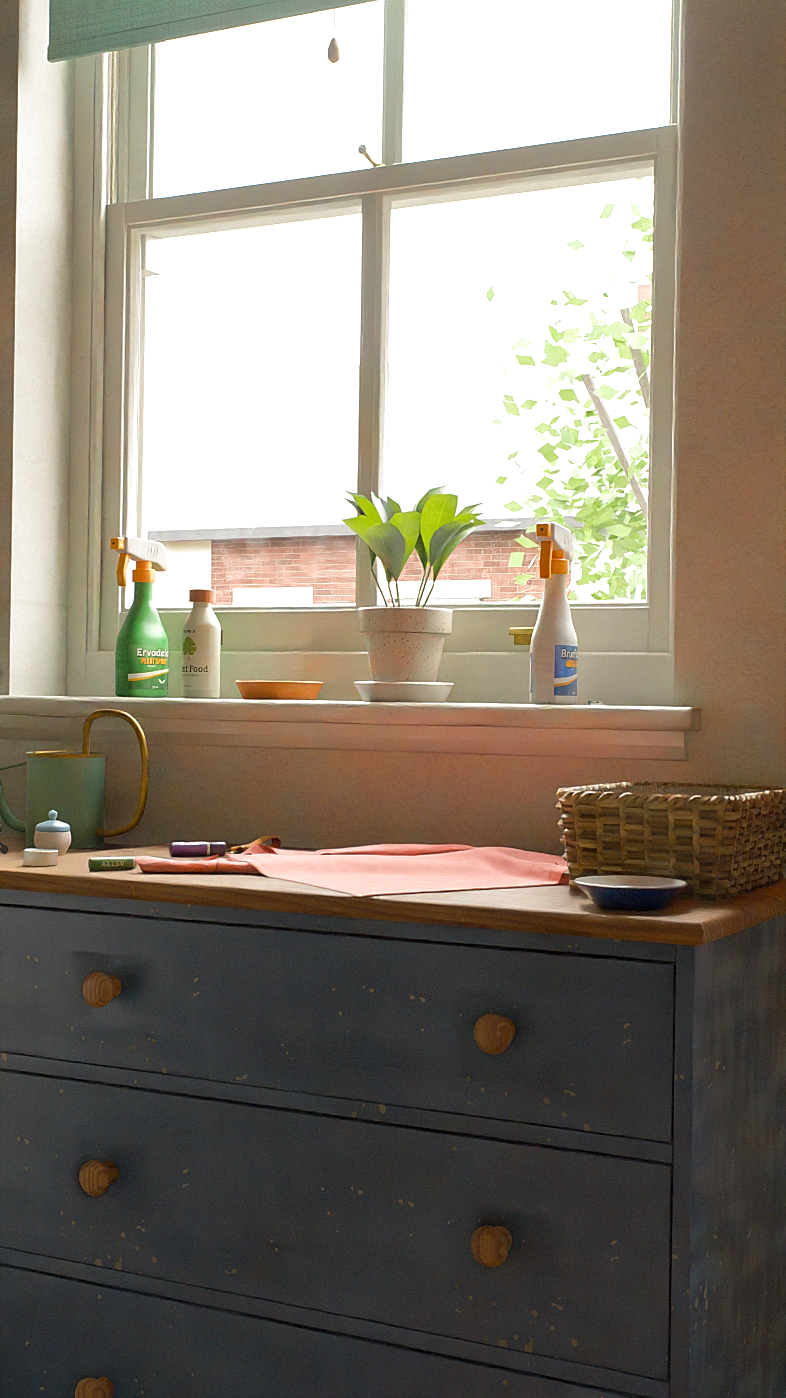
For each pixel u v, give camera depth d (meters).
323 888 1.815
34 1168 1.951
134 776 2.455
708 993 1.642
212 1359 1.841
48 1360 1.940
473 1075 1.705
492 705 2.166
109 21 2.533
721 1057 1.681
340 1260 1.772
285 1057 1.803
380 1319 1.750
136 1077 1.890
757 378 2.051
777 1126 1.861
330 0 2.359
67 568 2.673
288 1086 1.801
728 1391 1.715
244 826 2.371
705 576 2.078
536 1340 1.673
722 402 2.070
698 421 2.084
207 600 2.426
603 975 1.645
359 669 2.440
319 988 1.785
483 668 2.353
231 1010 1.834
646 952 1.626
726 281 2.069
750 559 2.053
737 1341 1.740
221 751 2.389
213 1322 1.841
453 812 2.228
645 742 2.093
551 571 2.198
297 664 2.486
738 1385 1.745
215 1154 1.842
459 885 1.845
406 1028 1.739
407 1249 1.737
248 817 2.369
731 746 2.062
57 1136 1.937
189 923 1.859
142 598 2.490
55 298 2.640
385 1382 1.747
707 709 2.076
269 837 2.229
